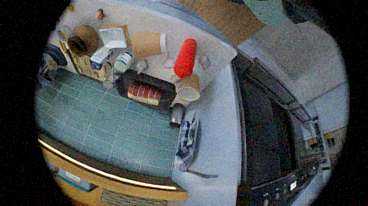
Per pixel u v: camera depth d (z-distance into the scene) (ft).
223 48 1.209
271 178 0.642
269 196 0.551
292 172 0.823
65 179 0.635
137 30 1.068
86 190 0.727
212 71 1.569
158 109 2.526
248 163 0.661
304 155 1.218
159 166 1.954
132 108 2.248
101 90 2.046
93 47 1.000
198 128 1.633
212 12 0.972
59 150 0.807
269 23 0.526
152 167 1.885
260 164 0.656
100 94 2.001
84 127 1.557
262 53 2.392
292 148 1.489
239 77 1.111
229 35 1.194
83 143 1.424
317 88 4.506
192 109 2.162
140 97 1.862
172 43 1.230
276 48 3.462
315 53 2.846
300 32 2.470
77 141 1.368
